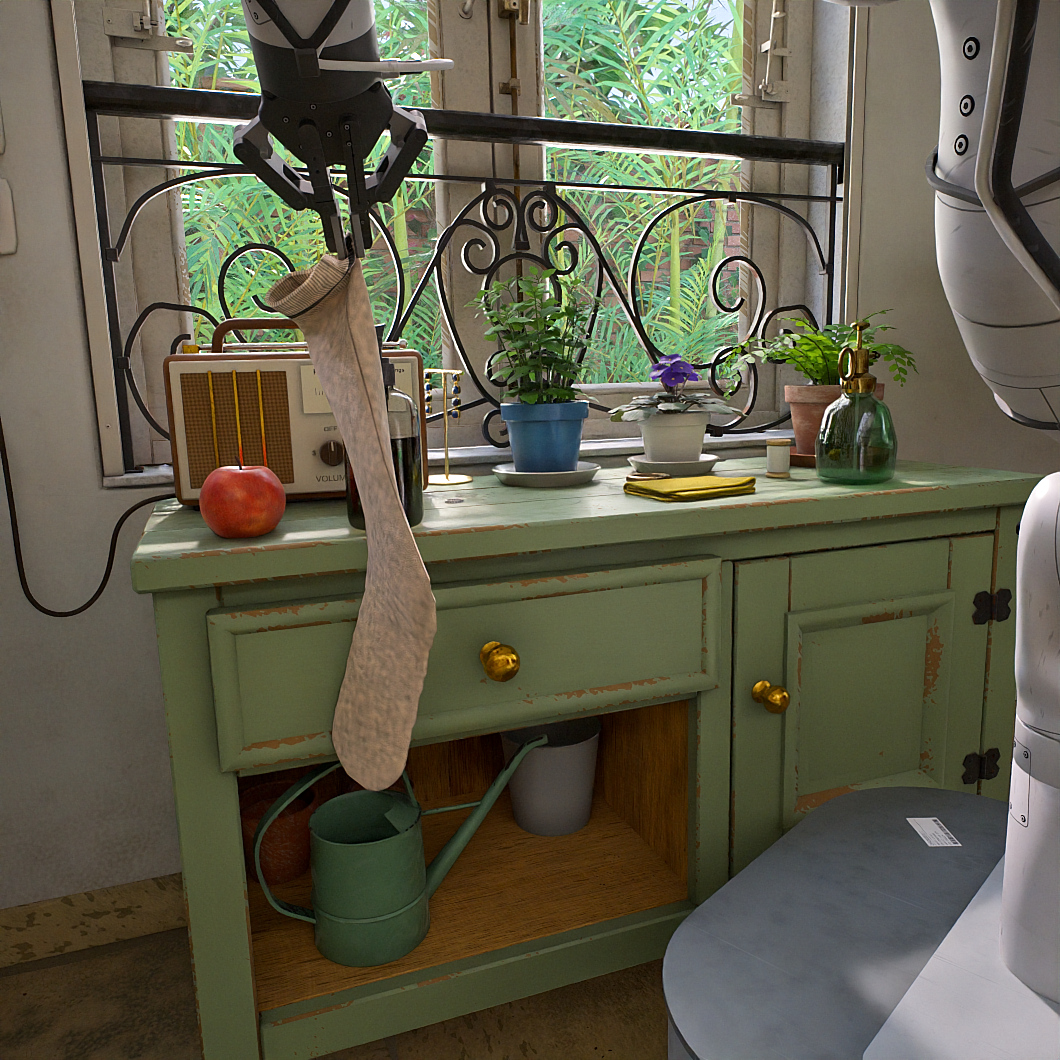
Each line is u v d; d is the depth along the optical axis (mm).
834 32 1371
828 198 1360
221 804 747
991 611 1029
